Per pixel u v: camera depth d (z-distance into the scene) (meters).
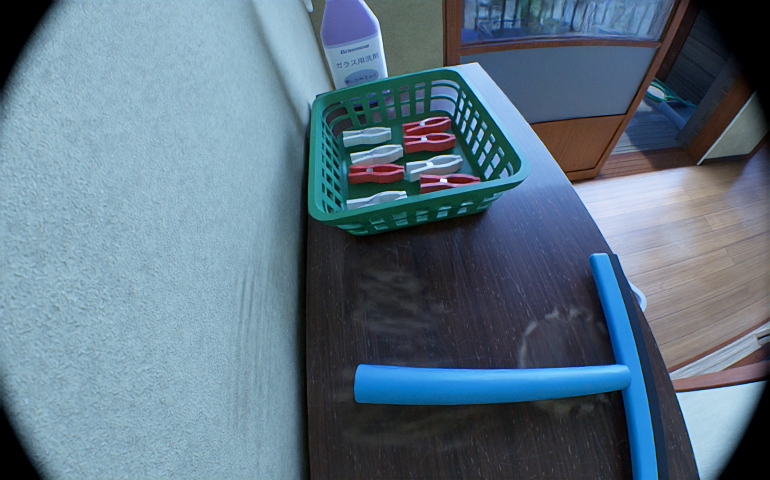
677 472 0.115
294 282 0.255
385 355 0.203
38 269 0.055
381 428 0.177
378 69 0.340
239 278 0.168
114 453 0.063
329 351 0.212
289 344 0.218
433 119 0.311
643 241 1.026
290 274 0.250
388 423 0.178
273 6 0.306
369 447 0.171
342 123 0.369
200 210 0.140
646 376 0.145
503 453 0.154
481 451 0.158
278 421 0.172
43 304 0.055
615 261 0.191
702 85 1.262
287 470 0.163
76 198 0.070
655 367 0.156
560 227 0.230
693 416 0.269
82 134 0.073
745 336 0.699
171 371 0.100
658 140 1.302
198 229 0.136
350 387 0.195
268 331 0.190
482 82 0.370
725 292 0.814
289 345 0.218
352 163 0.305
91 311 0.071
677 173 1.162
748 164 1.083
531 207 0.246
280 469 0.156
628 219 1.094
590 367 0.157
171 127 0.122
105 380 0.070
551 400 0.164
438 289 0.223
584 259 0.210
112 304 0.080
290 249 0.261
